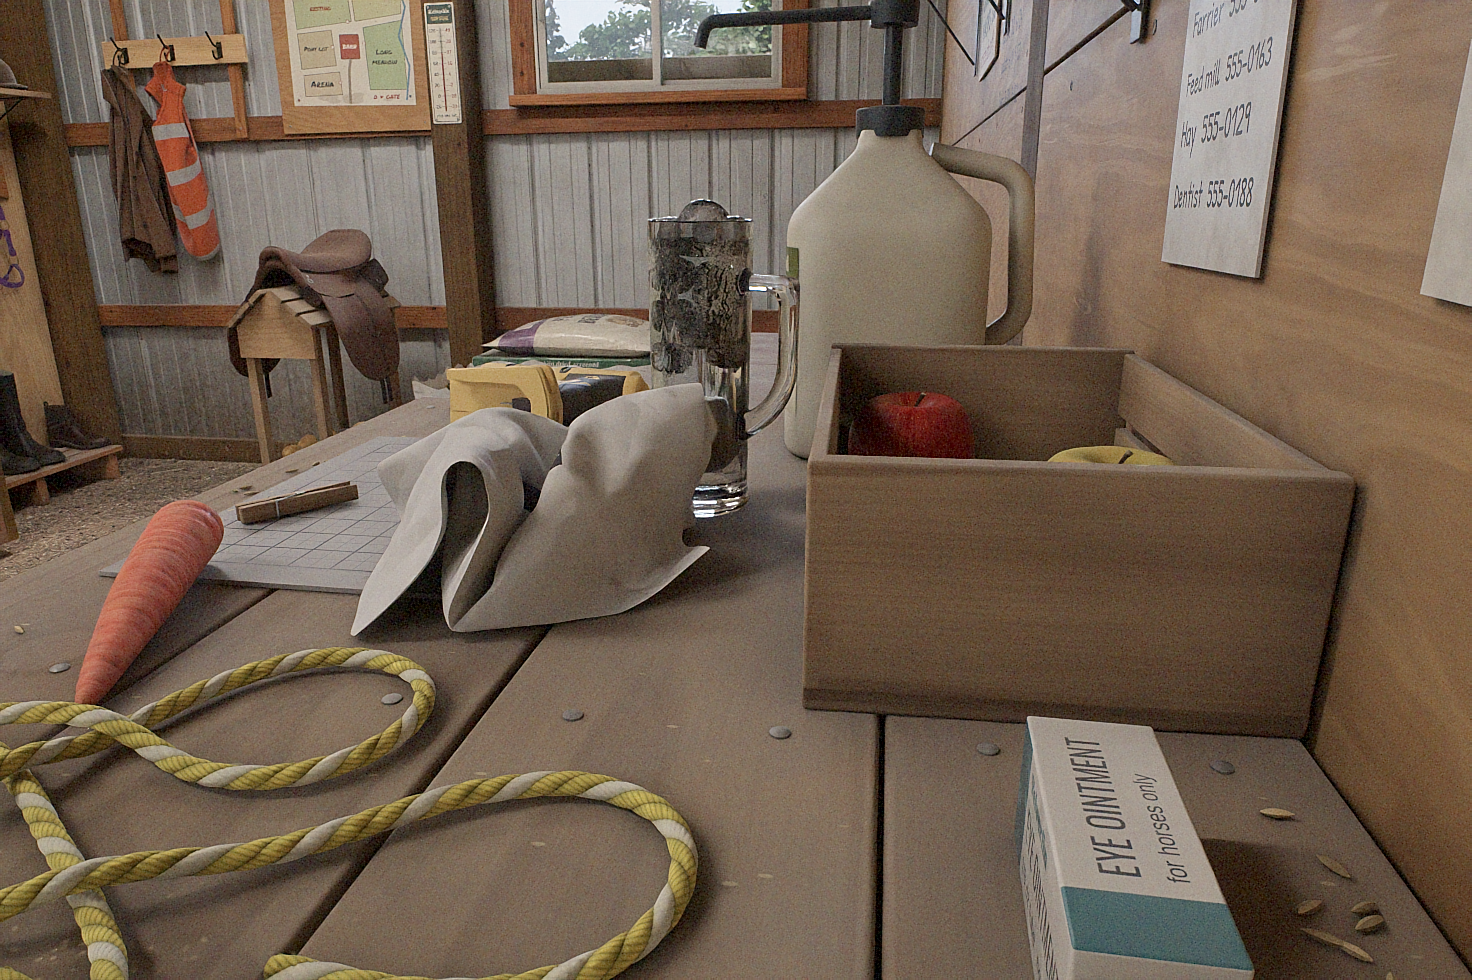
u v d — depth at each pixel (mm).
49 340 3921
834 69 3308
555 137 3536
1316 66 366
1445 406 273
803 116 3334
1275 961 244
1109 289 699
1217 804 308
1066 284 867
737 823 302
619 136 3495
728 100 3313
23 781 306
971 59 1879
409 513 522
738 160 3452
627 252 3619
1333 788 316
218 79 3679
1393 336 303
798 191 3454
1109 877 215
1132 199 642
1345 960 243
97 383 4034
